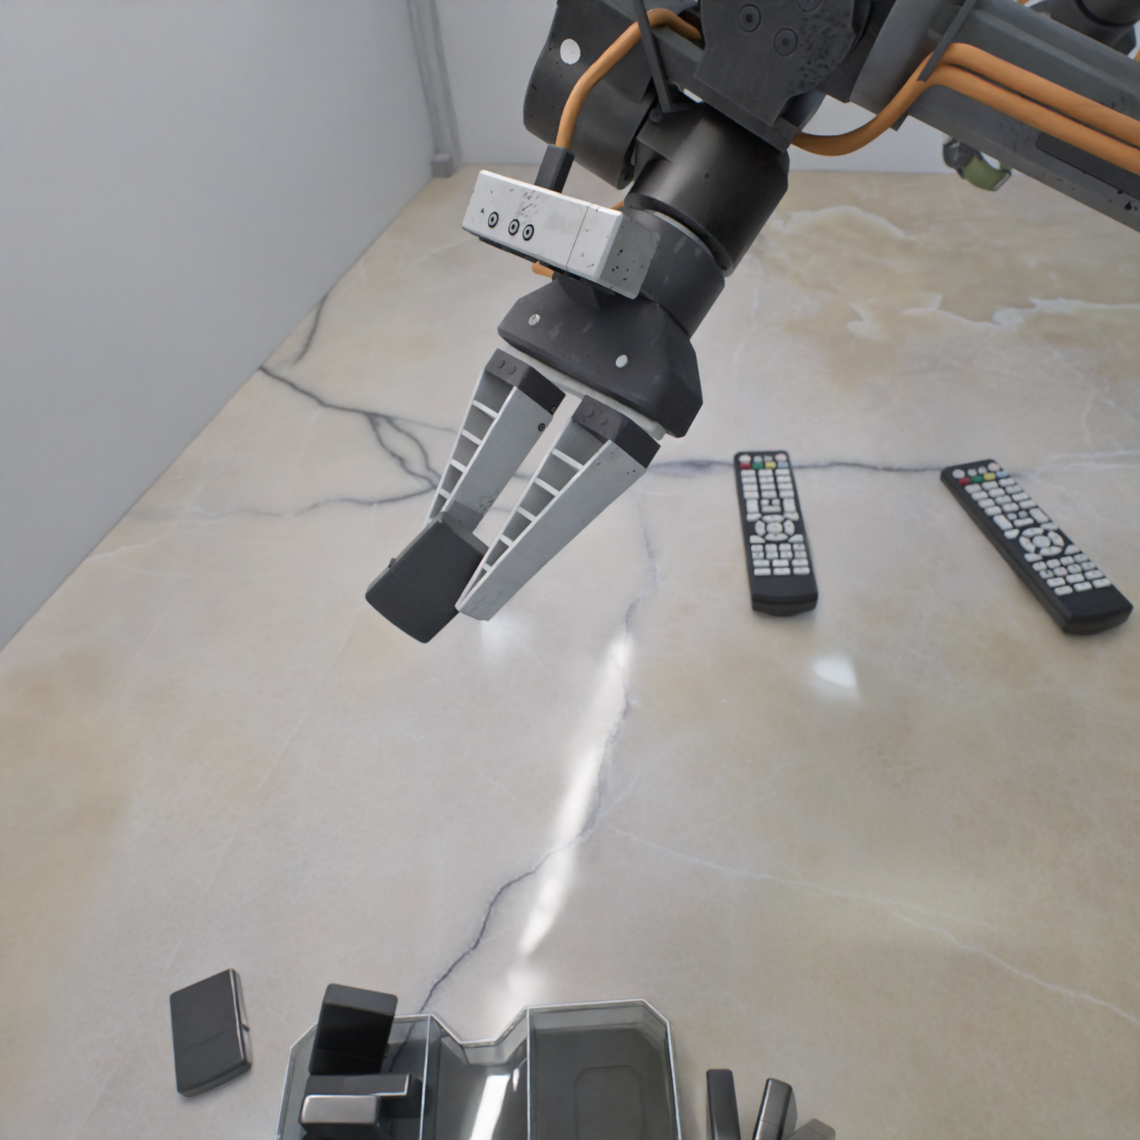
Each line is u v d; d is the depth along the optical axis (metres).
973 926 0.504
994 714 0.601
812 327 0.964
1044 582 0.651
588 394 0.385
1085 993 0.474
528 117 0.384
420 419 0.904
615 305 0.374
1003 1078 0.450
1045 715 0.597
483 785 0.596
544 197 0.334
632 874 0.543
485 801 0.587
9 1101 0.482
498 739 0.621
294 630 0.711
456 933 0.526
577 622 0.691
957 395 0.856
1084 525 0.719
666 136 0.365
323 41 1.037
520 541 0.372
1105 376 0.857
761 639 0.664
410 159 1.280
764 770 0.586
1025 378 0.866
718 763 0.592
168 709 0.665
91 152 0.743
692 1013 0.484
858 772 0.579
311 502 0.824
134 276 0.807
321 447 0.884
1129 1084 0.443
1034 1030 0.464
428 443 0.874
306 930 0.535
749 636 0.667
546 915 0.529
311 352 1.017
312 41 1.017
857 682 0.629
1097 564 0.688
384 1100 0.429
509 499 0.803
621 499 0.790
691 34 0.362
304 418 0.923
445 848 0.566
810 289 1.021
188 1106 0.473
